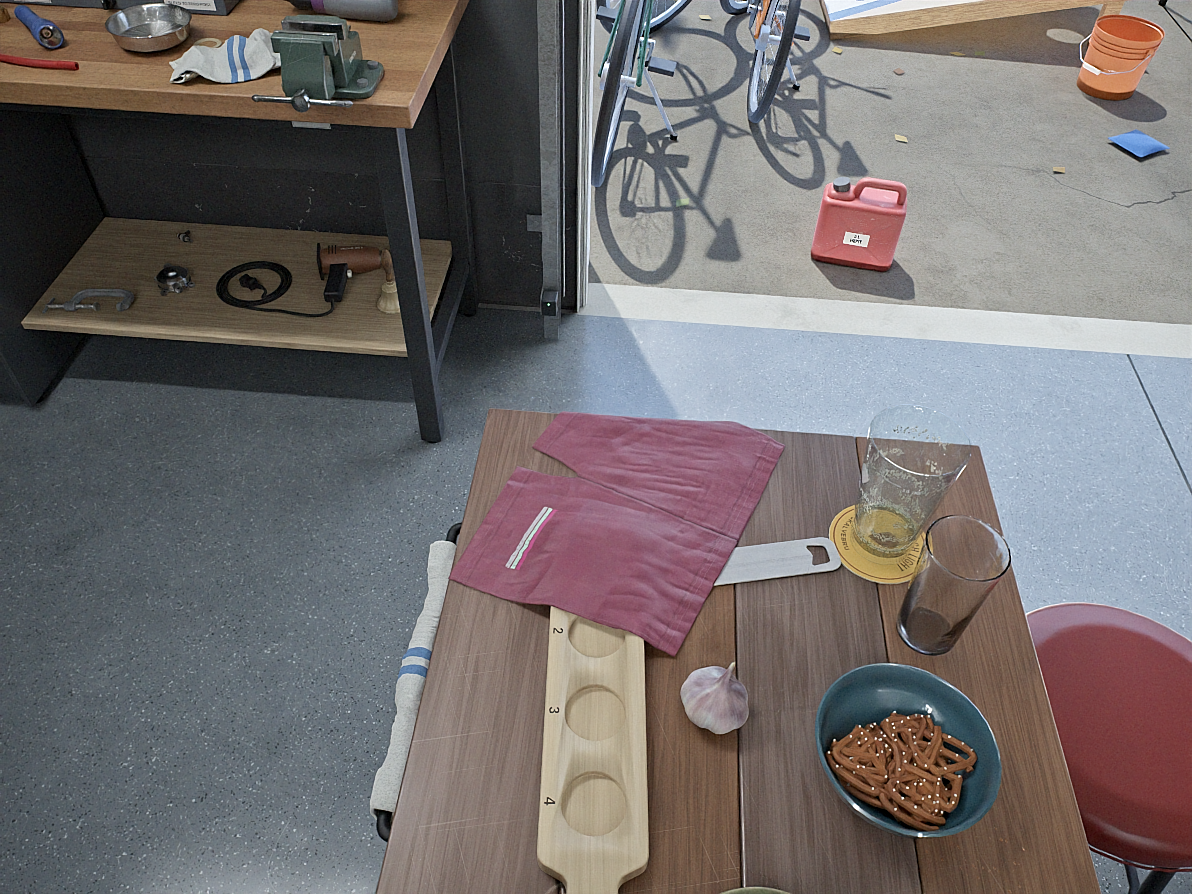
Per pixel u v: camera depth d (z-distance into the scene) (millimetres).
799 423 2365
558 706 790
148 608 1948
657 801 754
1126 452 2321
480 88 2217
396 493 2177
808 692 824
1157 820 1038
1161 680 1156
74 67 1659
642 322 2627
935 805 724
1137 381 2503
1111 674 1160
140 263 2400
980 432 2358
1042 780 774
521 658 841
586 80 2184
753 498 974
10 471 2197
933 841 737
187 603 1958
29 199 2229
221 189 2476
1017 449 2320
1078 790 1062
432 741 785
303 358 2491
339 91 1608
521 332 2585
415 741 785
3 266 2157
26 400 2286
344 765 1726
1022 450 2318
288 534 2088
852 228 2727
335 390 2410
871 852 731
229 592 1979
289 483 2191
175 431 2297
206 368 2456
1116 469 2281
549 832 718
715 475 994
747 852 728
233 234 2497
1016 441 2339
